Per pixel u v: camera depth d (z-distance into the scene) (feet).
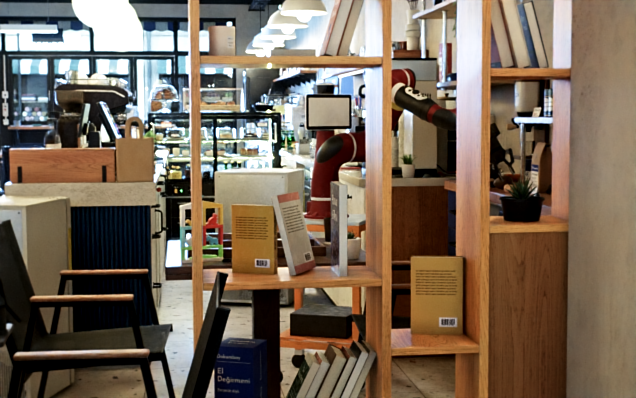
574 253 8.597
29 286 12.236
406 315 17.129
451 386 15.335
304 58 8.468
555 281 8.894
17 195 16.020
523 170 14.243
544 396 8.959
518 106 15.081
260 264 8.955
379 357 8.860
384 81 8.561
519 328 8.884
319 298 22.741
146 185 16.262
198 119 8.388
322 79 38.330
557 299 8.908
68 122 20.993
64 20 53.145
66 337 12.204
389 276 8.689
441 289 9.254
